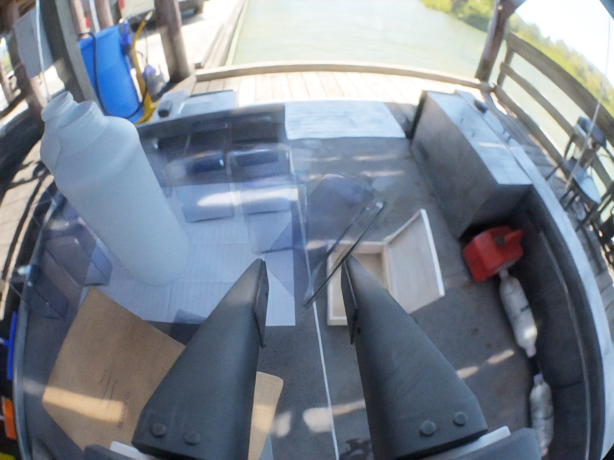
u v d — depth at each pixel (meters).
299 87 2.173
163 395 0.067
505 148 1.102
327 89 2.163
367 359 0.087
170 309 0.293
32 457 0.126
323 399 0.244
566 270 0.777
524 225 1.084
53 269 0.311
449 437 0.050
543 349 0.884
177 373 0.076
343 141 1.738
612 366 0.418
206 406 0.066
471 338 1.022
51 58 0.563
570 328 0.722
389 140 1.767
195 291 0.308
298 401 0.243
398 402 0.065
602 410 0.334
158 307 0.294
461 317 1.083
